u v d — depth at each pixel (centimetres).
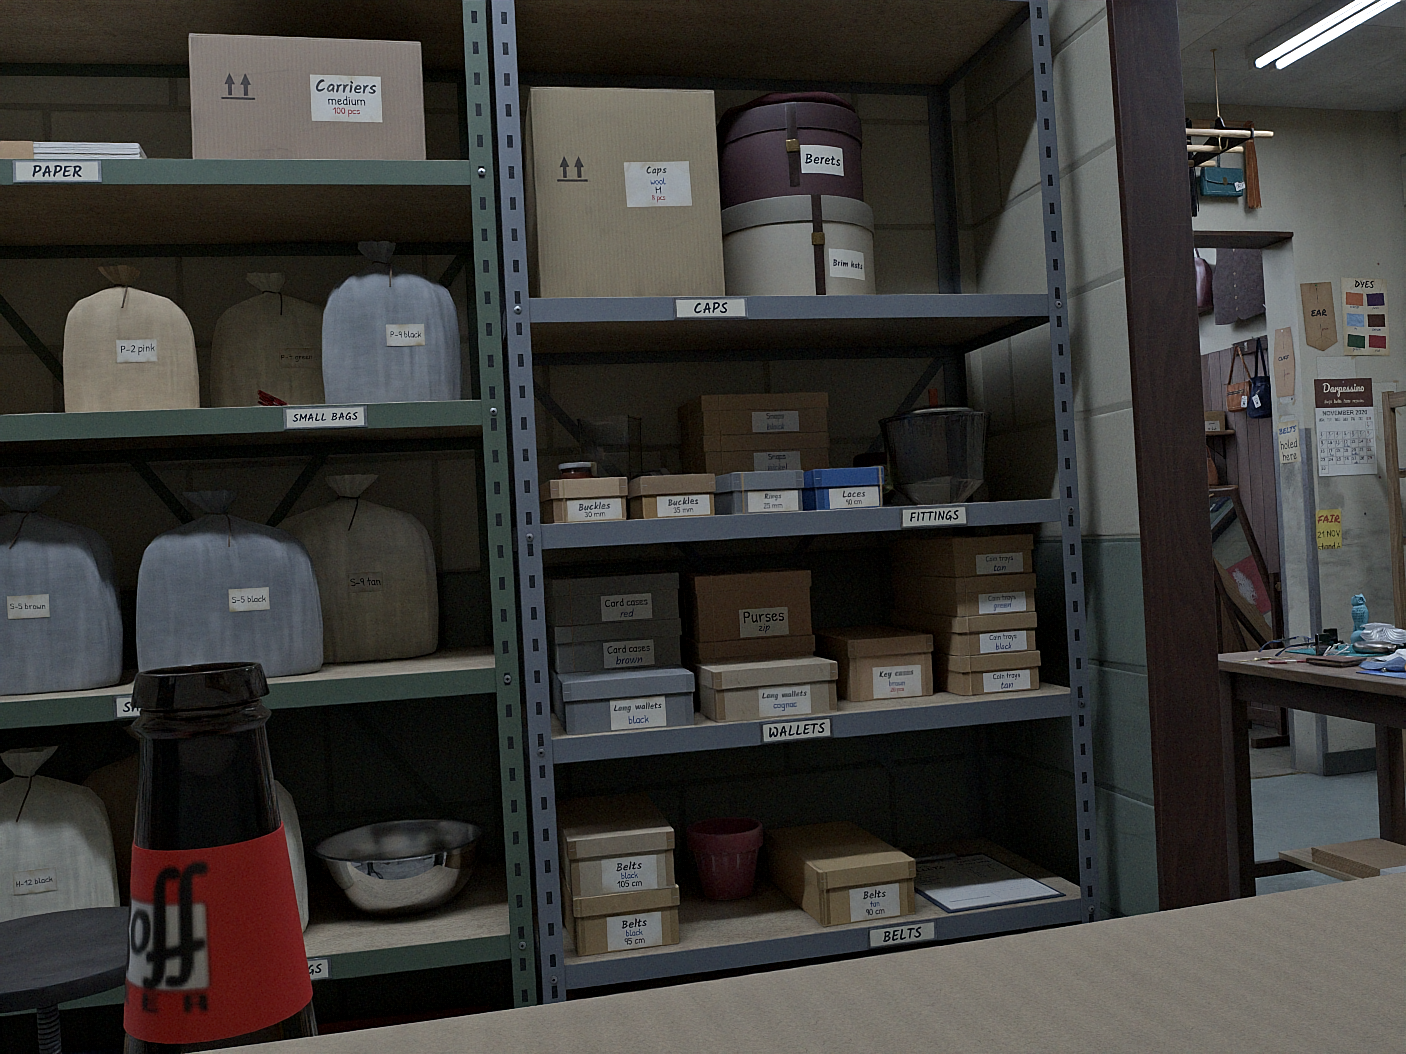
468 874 202.5
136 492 220.3
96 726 217.9
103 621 184.9
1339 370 516.5
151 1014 24.6
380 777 228.5
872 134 252.4
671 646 213.7
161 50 215.6
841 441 249.7
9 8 195.1
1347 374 517.3
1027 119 231.1
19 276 216.7
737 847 217.0
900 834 250.5
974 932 204.3
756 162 215.1
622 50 228.4
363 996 227.0
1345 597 514.7
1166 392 198.6
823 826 231.9
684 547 241.5
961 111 256.9
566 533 190.9
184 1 197.2
